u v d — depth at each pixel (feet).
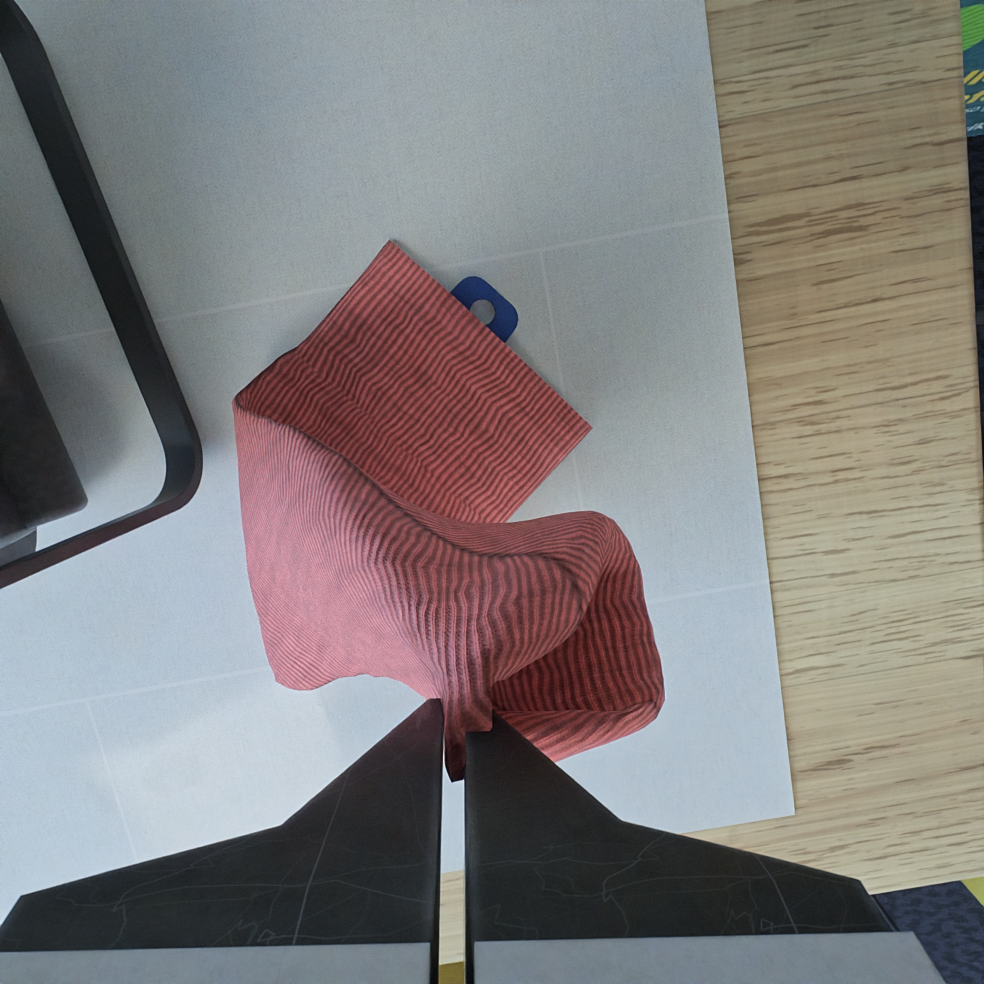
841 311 0.779
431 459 0.778
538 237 0.758
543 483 0.809
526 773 0.320
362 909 0.229
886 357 0.789
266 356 0.778
